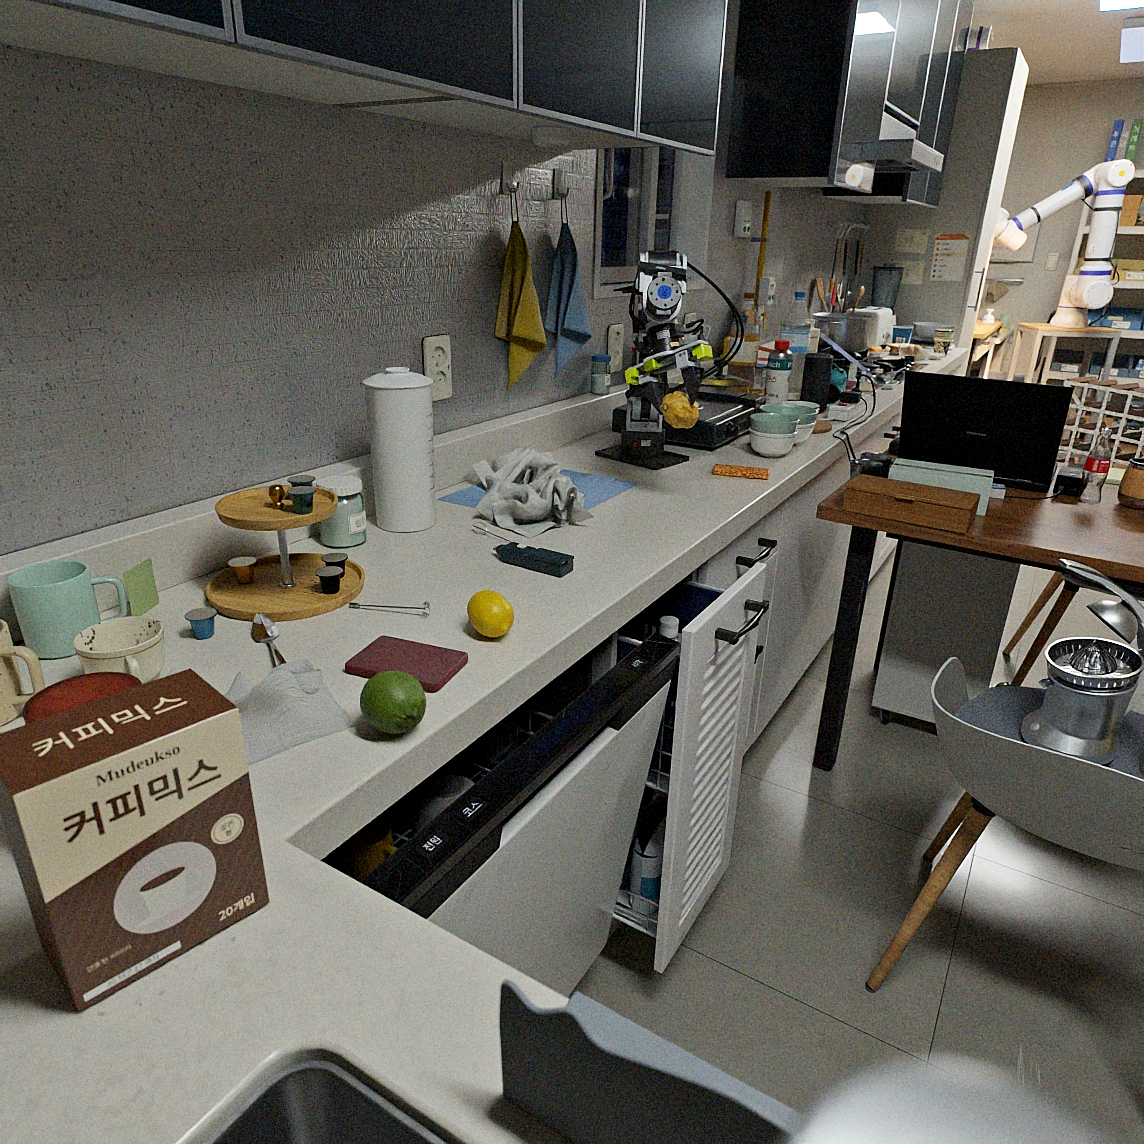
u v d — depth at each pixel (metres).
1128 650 1.338
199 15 0.712
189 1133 0.449
